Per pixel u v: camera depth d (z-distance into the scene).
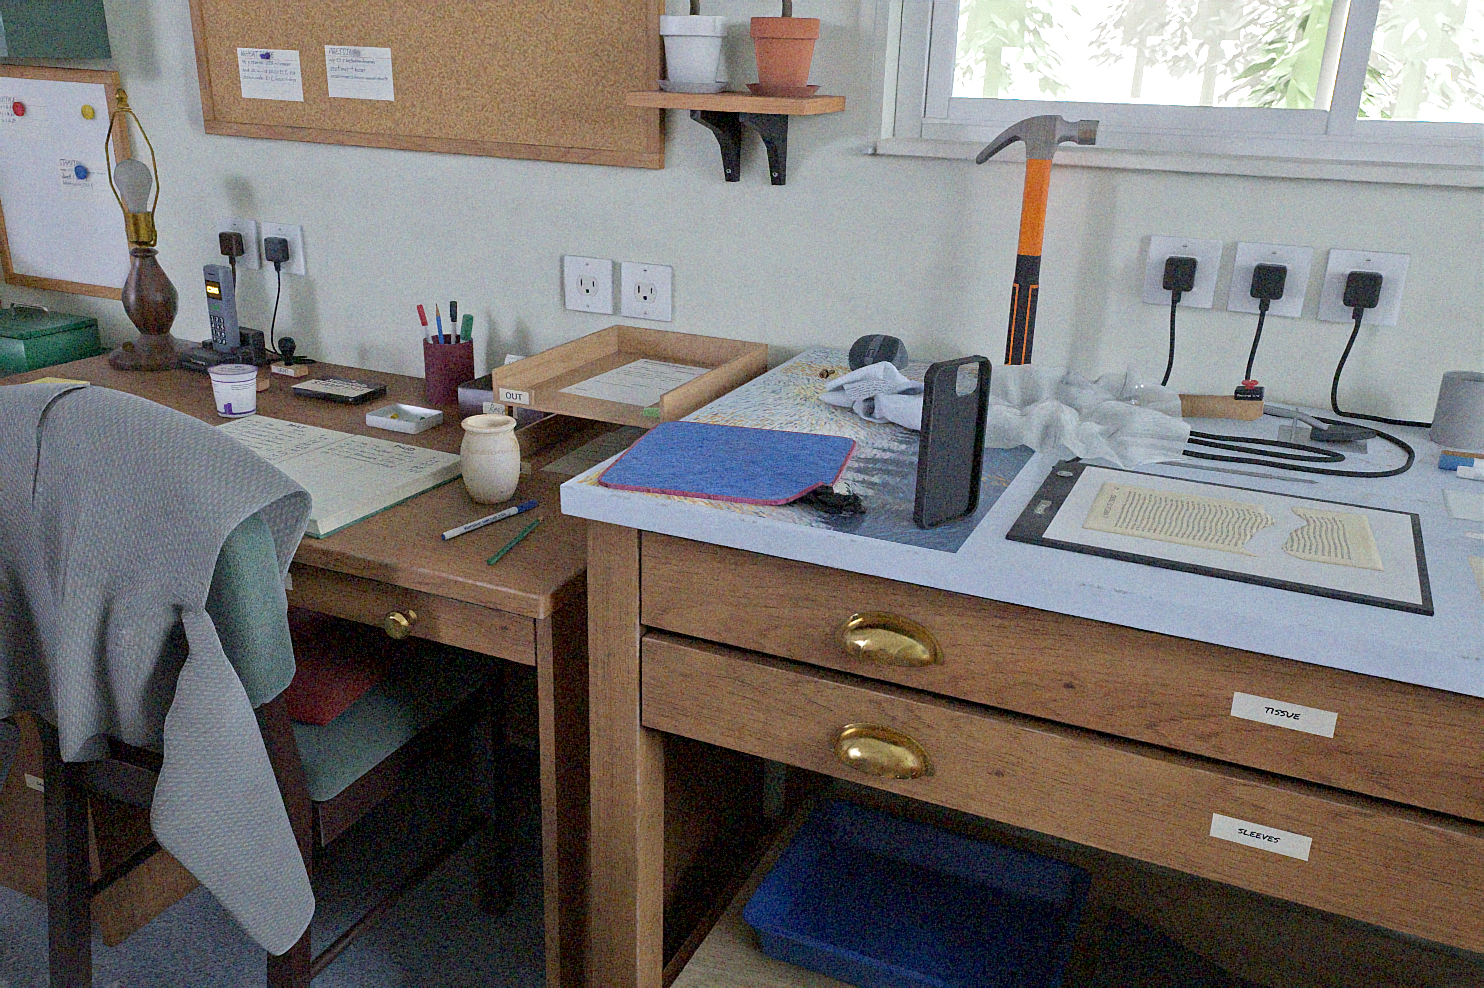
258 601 1.343
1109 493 1.202
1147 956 1.540
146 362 2.080
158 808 1.284
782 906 1.655
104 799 1.800
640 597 1.246
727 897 1.717
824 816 1.792
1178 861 1.084
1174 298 1.540
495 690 1.819
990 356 1.687
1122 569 1.043
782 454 1.294
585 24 1.773
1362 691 0.977
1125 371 1.619
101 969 1.821
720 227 1.795
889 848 1.776
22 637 1.433
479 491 1.529
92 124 2.221
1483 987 1.578
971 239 1.651
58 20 2.077
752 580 1.180
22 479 1.347
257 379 1.992
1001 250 1.639
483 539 1.435
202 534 1.267
